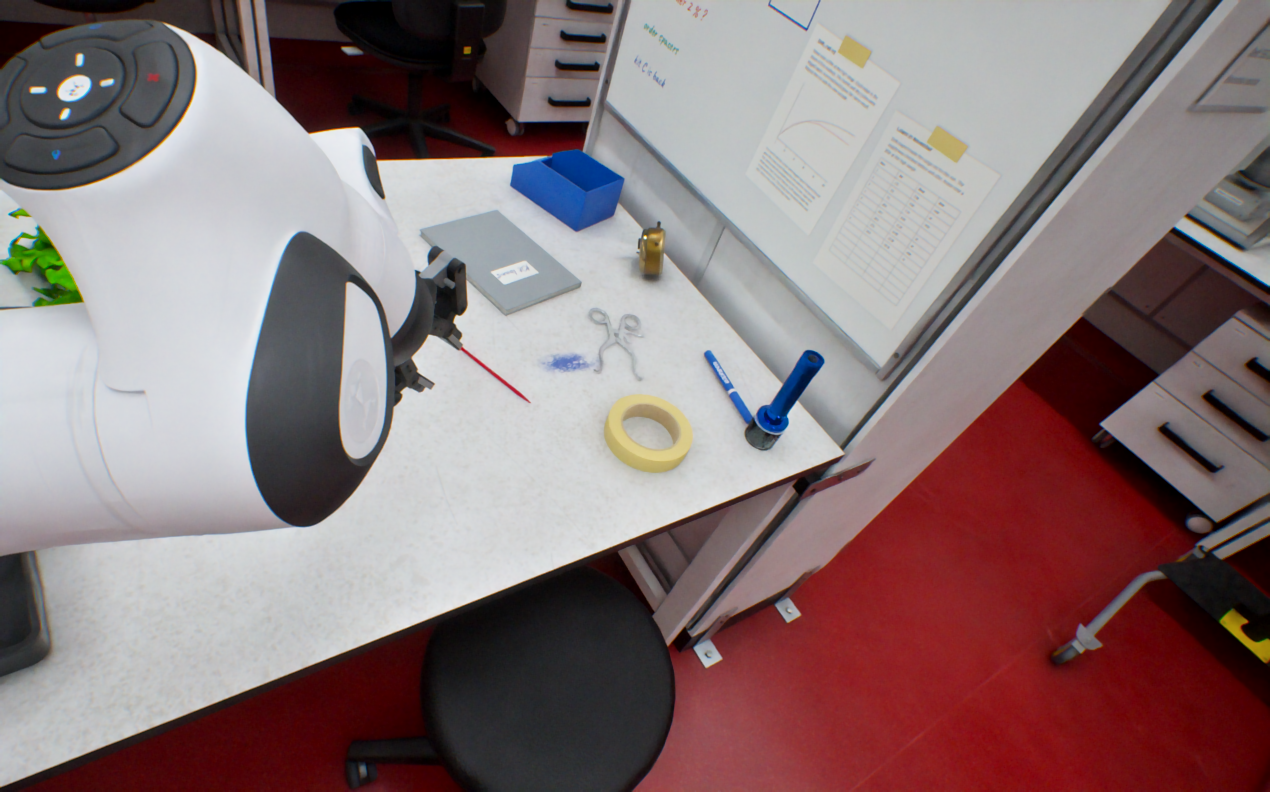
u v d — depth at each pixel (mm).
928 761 1427
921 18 694
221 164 206
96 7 1821
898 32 718
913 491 1997
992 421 2352
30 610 489
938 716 1507
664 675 889
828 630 1587
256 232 222
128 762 1078
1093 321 2855
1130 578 1982
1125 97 580
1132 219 766
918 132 724
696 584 1229
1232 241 2020
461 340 862
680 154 1055
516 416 797
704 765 1303
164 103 193
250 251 220
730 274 1046
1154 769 1557
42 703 490
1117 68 567
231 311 213
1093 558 2000
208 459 213
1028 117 632
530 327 914
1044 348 1027
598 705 840
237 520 232
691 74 994
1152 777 1541
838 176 821
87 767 1061
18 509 223
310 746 1157
